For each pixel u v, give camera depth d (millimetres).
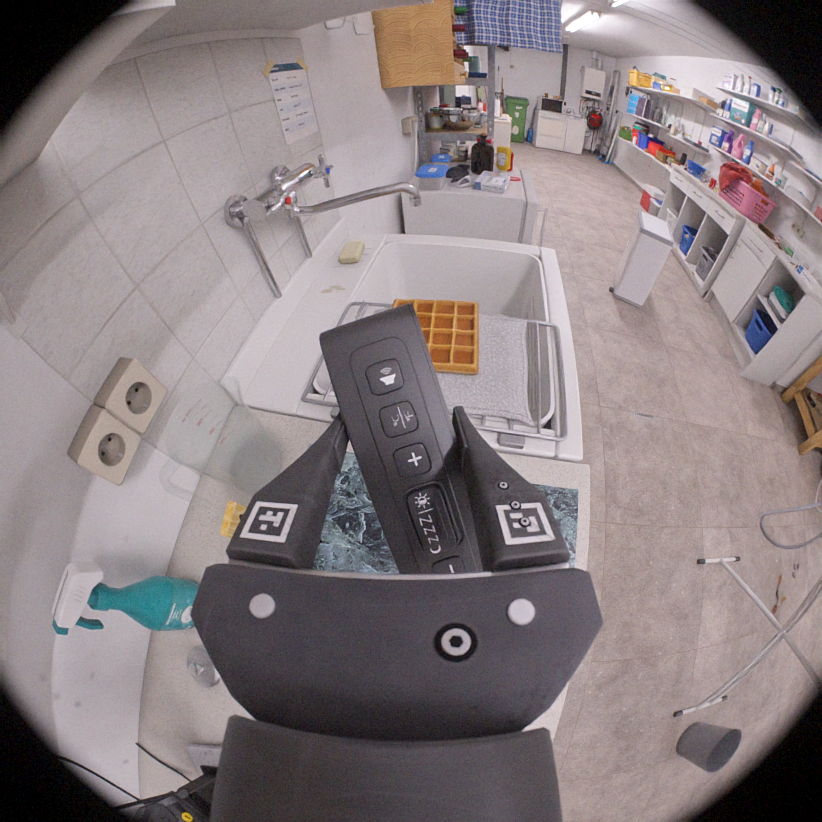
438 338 506
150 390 294
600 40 1764
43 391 170
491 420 458
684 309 1814
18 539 123
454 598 56
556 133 4105
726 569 837
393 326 124
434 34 511
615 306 1838
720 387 1420
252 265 485
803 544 372
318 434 463
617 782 448
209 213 351
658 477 1206
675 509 1109
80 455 201
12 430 131
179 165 261
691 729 472
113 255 225
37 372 160
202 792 107
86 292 203
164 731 198
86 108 87
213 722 228
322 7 197
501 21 482
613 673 790
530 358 647
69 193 133
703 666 667
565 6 990
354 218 839
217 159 319
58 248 149
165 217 279
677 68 1227
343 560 361
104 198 180
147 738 179
